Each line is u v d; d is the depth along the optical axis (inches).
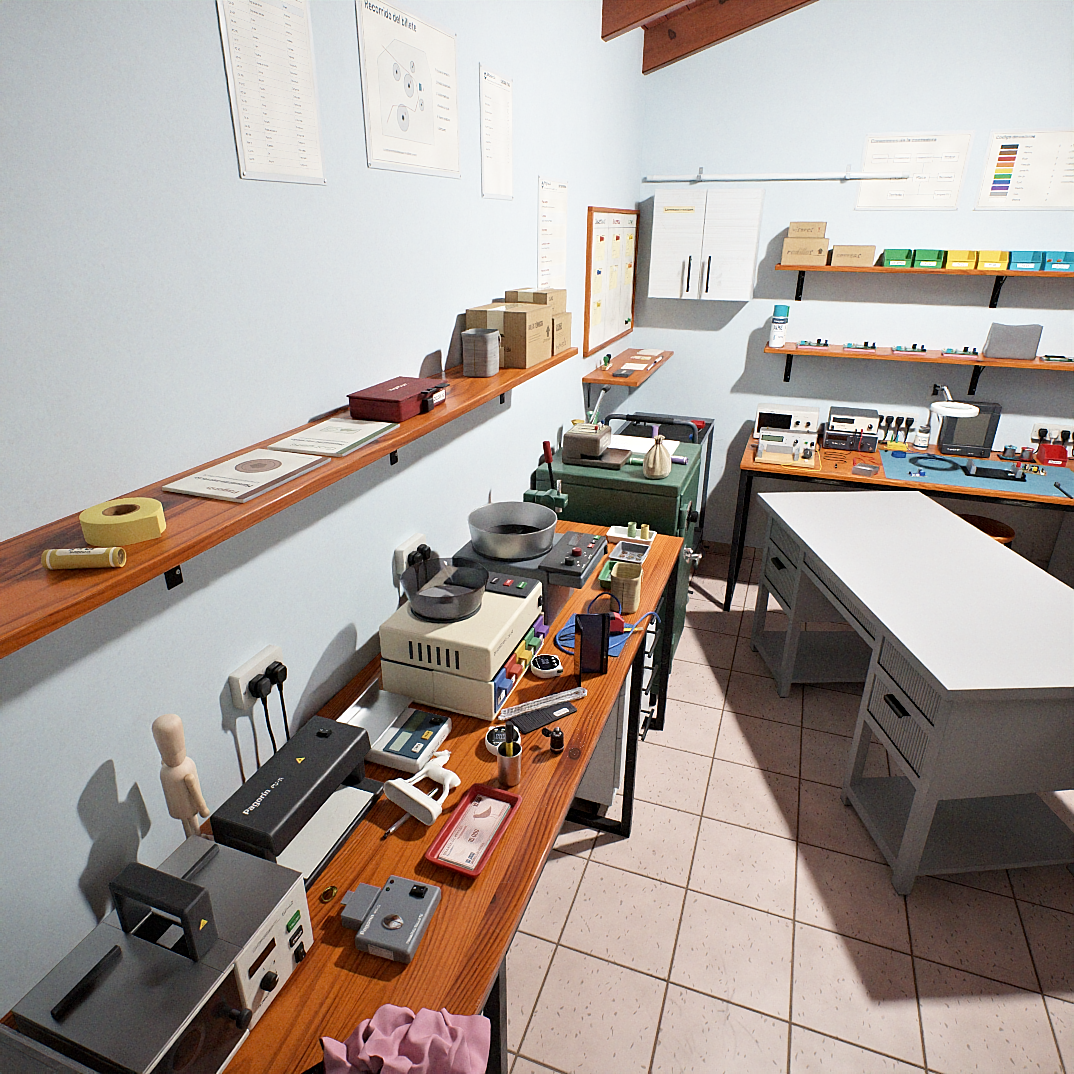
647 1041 67.55
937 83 122.89
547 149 94.89
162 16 39.22
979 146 124.05
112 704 42.47
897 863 82.17
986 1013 70.13
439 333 74.00
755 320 146.66
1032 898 82.16
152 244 40.63
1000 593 87.51
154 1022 32.44
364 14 55.20
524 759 57.09
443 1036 35.74
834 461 132.79
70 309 36.66
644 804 95.13
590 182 114.05
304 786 46.60
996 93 120.72
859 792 92.20
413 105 63.31
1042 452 132.58
